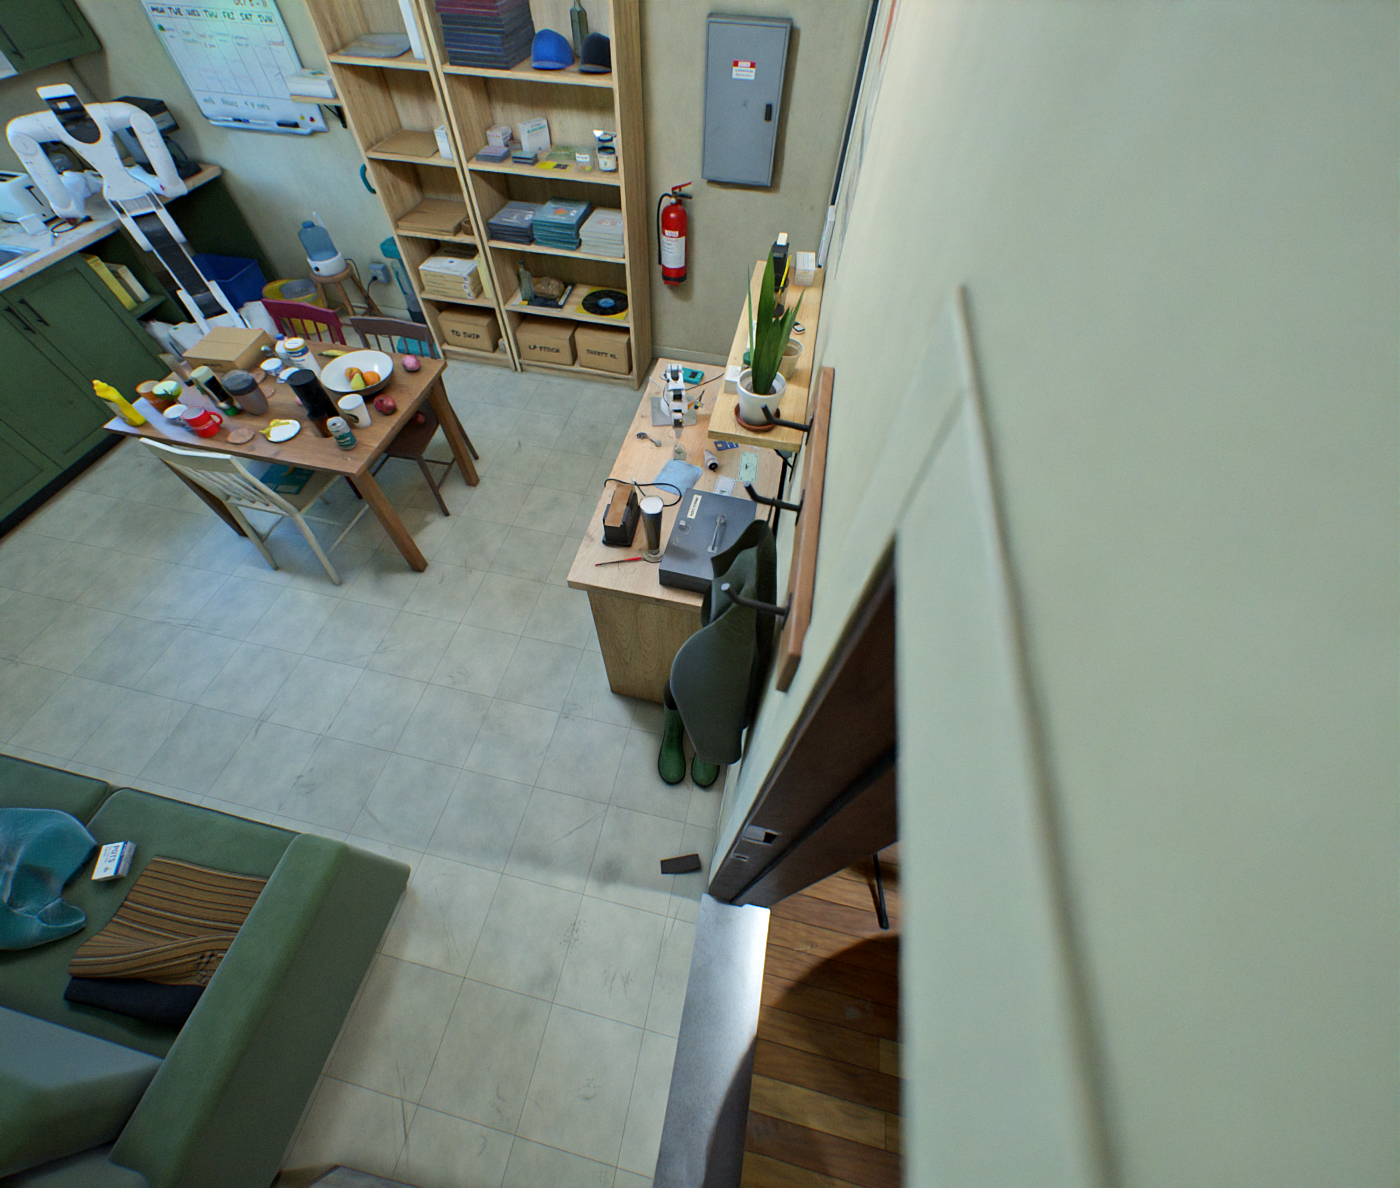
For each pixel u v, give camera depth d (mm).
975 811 150
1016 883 125
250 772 2144
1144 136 142
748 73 2444
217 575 2684
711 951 1828
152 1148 1135
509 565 2755
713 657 1019
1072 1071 100
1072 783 123
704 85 2511
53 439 2873
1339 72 90
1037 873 119
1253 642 86
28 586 2625
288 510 2298
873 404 464
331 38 2480
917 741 202
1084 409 146
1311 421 84
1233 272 104
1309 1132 67
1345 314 82
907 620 240
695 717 1253
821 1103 1625
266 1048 1307
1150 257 130
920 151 466
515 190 3119
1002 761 141
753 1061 1677
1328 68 92
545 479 3112
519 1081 1640
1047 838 122
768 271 1169
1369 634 71
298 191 3427
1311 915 71
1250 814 82
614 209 3027
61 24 2825
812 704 493
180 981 1383
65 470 2995
